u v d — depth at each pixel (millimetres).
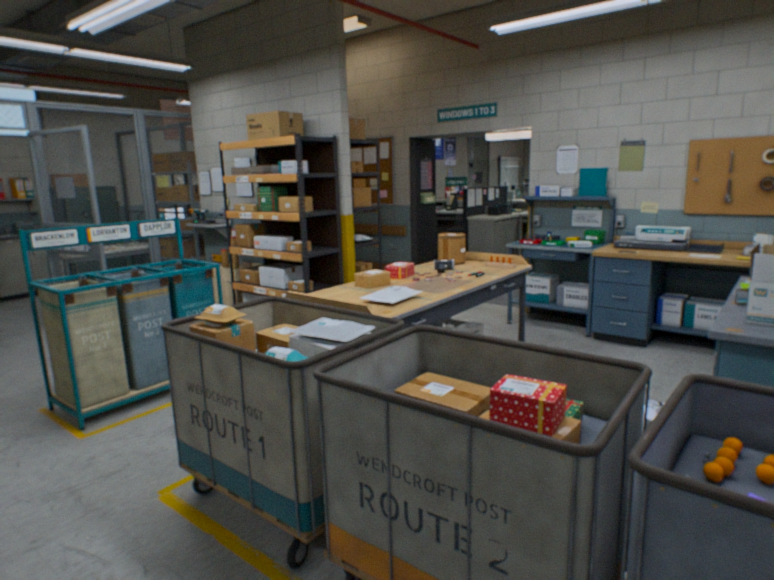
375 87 6763
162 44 6954
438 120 6264
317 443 2040
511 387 1602
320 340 2350
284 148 5456
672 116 4747
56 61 6109
